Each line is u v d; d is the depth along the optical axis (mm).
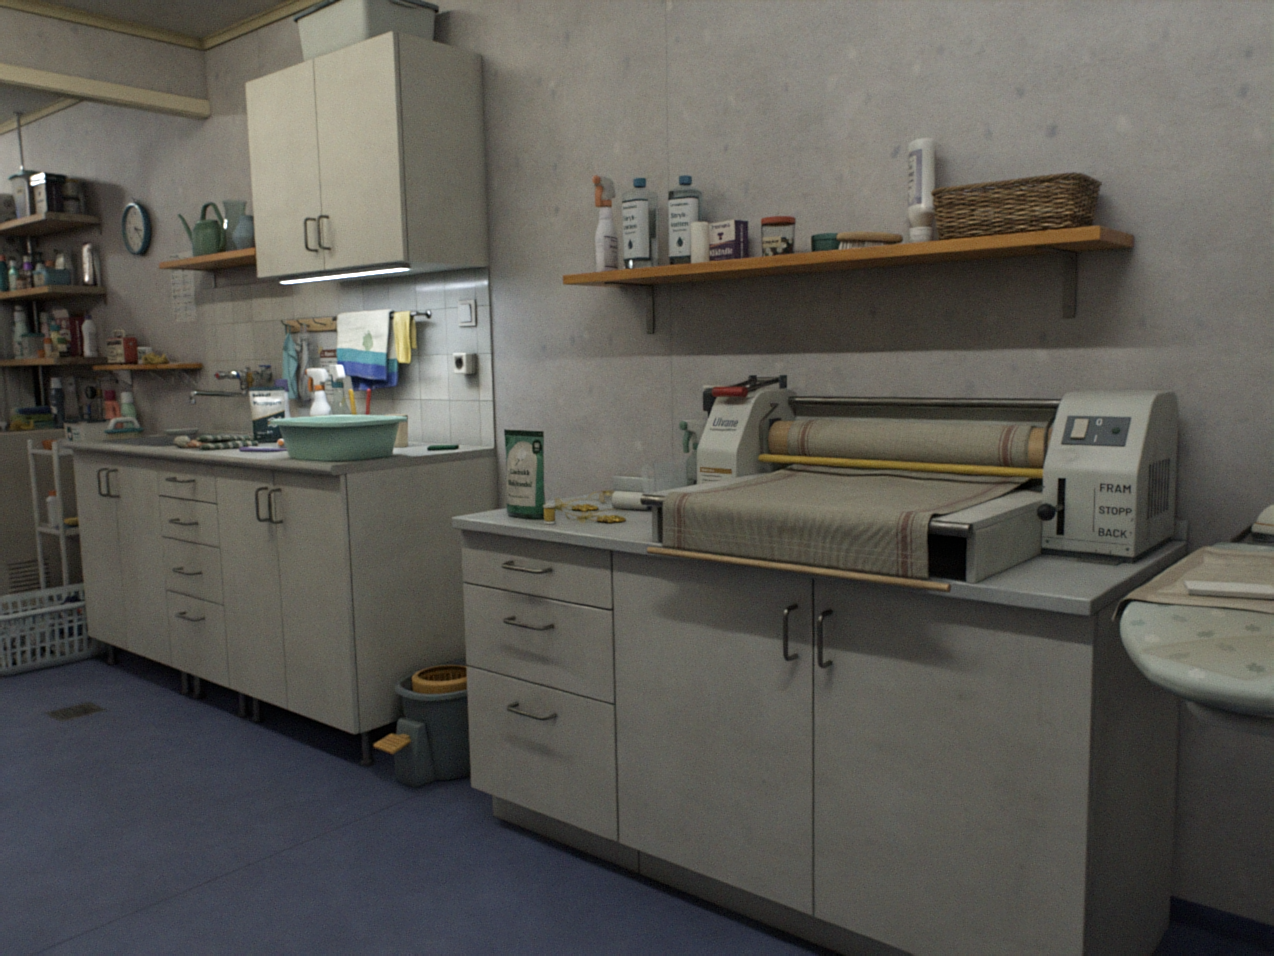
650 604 2185
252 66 3992
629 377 2929
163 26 4025
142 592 3768
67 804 2828
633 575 2208
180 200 4454
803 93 2485
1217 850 2067
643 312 2872
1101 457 1856
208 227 4072
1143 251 2041
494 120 3171
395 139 2969
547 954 2070
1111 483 1835
